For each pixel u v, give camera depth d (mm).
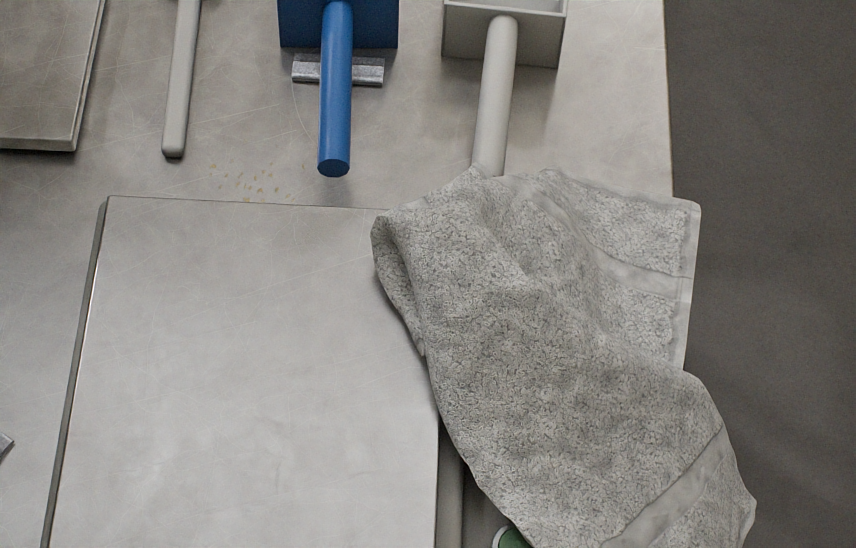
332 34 942
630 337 897
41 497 841
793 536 1782
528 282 789
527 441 795
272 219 863
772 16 2178
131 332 824
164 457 788
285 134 969
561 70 1001
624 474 822
